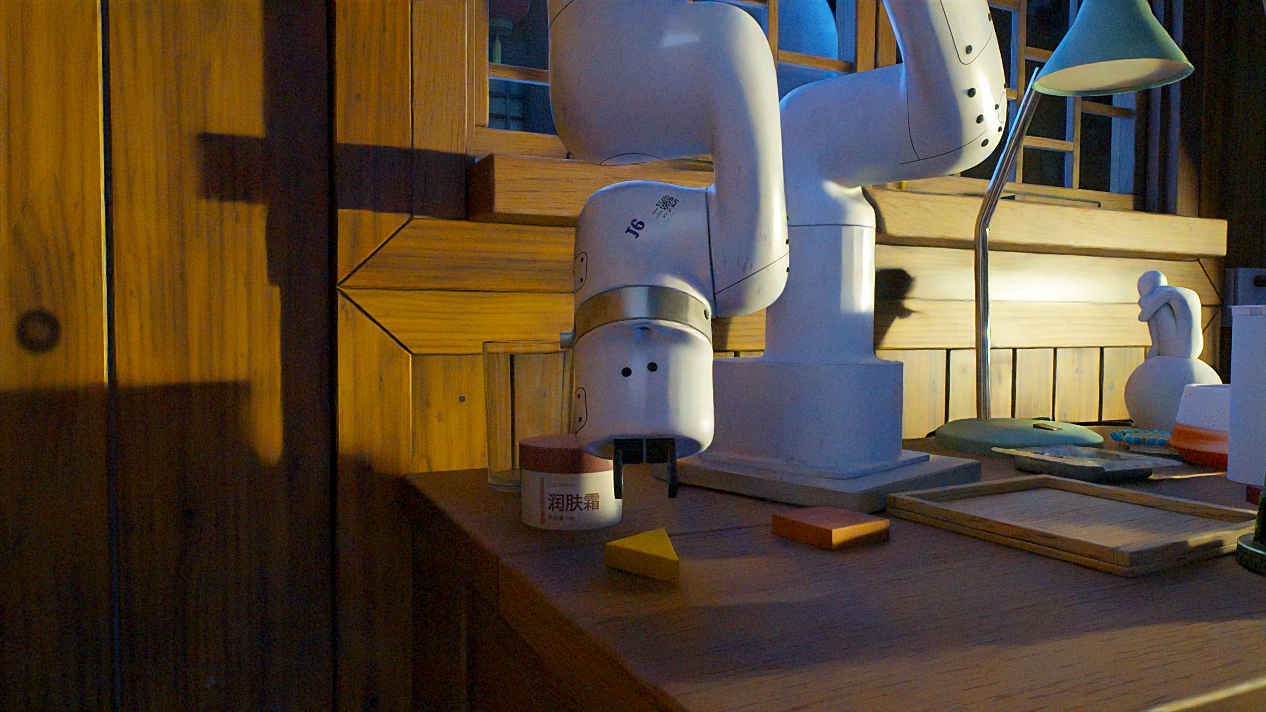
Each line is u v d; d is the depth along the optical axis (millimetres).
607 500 510
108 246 689
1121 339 1170
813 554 454
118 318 685
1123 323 1170
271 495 739
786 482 575
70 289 670
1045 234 997
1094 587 401
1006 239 971
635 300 453
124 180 683
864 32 1012
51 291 665
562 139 493
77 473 678
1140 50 699
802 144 618
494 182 718
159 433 701
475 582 489
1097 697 283
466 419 808
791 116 626
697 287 473
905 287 998
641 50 453
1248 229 1311
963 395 1077
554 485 501
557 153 857
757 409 624
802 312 622
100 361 681
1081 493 593
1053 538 449
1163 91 1213
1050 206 998
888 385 612
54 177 663
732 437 641
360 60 733
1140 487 646
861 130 587
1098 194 1195
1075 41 735
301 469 748
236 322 722
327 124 746
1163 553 429
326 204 748
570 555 449
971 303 1050
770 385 615
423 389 790
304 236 741
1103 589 398
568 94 470
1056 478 609
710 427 452
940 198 926
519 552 457
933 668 306
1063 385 1153
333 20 724
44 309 664
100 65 674
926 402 1050
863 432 602
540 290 811
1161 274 946
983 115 544
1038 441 778
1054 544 449
